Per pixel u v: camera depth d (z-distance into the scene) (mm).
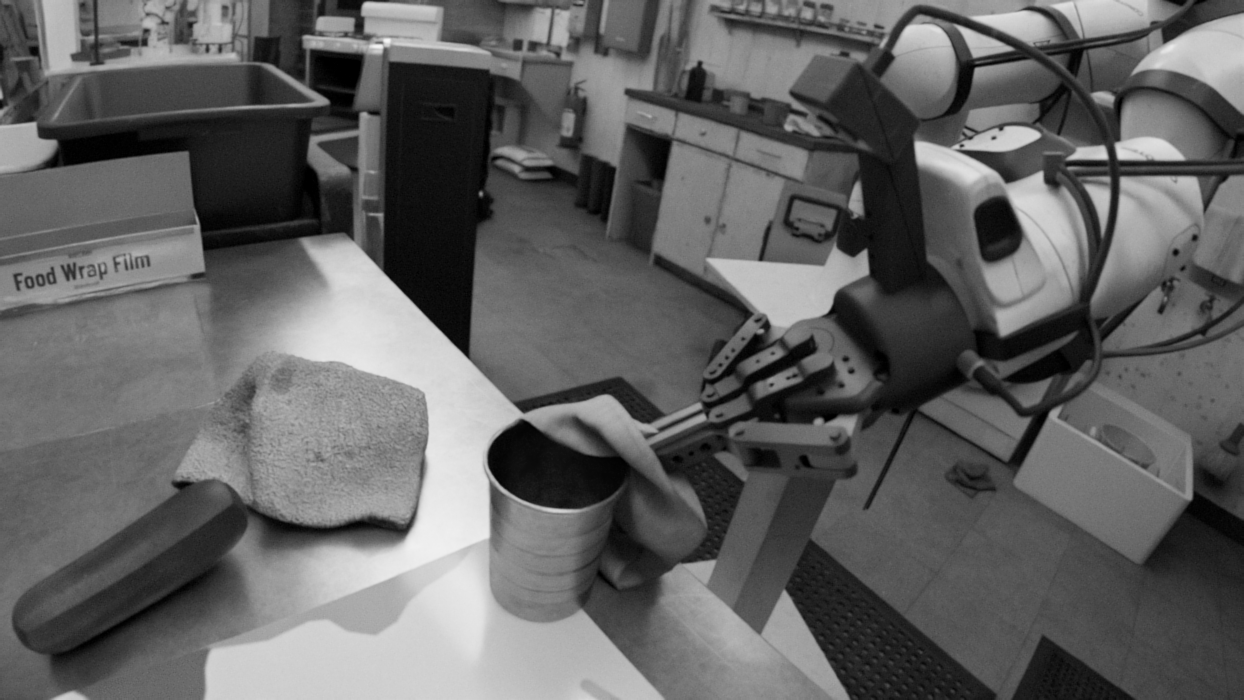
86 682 226
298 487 356
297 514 350
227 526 299
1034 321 254
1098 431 2037
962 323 262
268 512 339
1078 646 1268
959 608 1381
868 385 271
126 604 254
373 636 303
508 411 515
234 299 603
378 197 1524
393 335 595
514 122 4773
